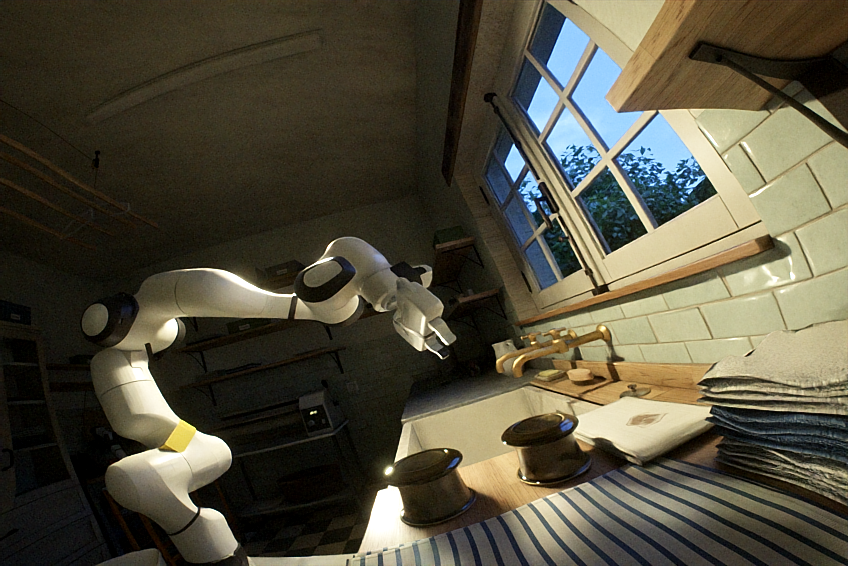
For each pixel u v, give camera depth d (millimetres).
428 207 2751
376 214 2929
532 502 362
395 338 2656
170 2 748
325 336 2640
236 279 592
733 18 134
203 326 2612
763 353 278
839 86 184
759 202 348
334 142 1974
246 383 2511
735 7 126
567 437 423
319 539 1739
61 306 2083
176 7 780
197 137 1551
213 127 1527
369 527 404
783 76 195
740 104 263
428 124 1765
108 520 1399
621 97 242
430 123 1719
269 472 2343
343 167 2269
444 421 1151
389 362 2606
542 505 347
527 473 426
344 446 2427
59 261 2041
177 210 2109
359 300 652
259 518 2233
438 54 1193
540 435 412
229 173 1938
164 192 1875
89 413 1957
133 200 1821
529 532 300
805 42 164
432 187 2303
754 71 190
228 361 2551
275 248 2811
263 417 2031
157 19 793
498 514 361
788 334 289
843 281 246
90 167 1390
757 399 230
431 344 582
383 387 2555
